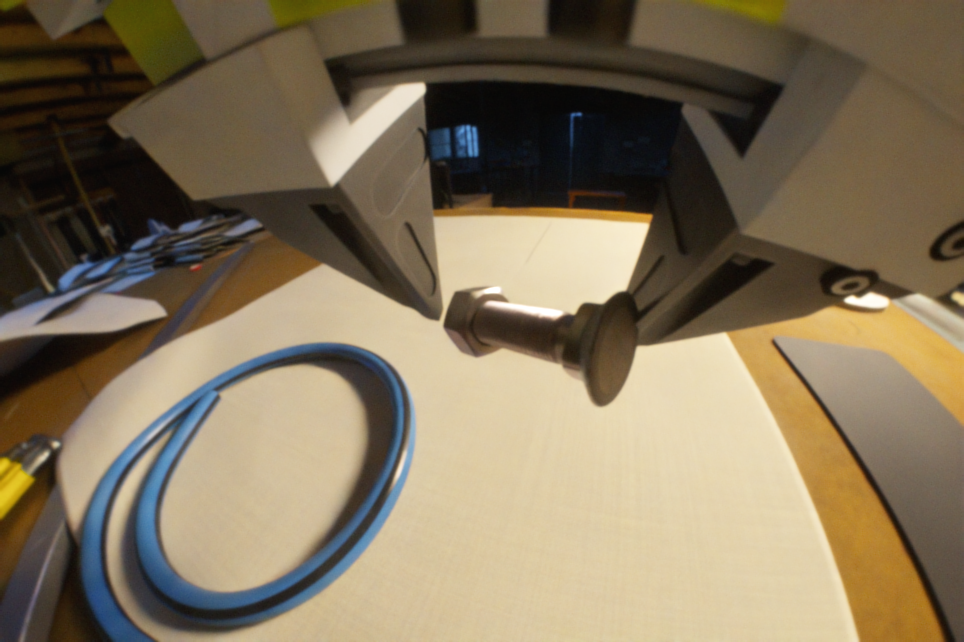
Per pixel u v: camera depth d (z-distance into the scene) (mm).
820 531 100
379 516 128
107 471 117
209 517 127
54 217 1685
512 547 125
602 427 185
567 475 157
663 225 53
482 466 167
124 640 53
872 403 157
